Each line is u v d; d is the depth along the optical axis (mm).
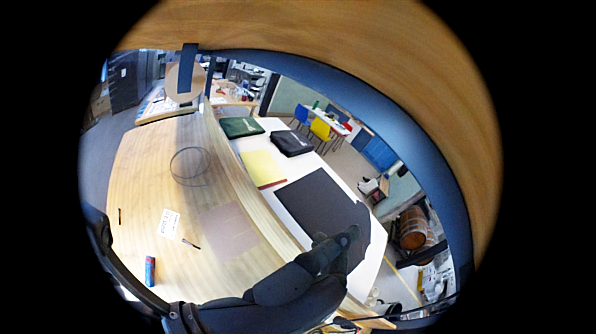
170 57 2743
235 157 371
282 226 283
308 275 57
